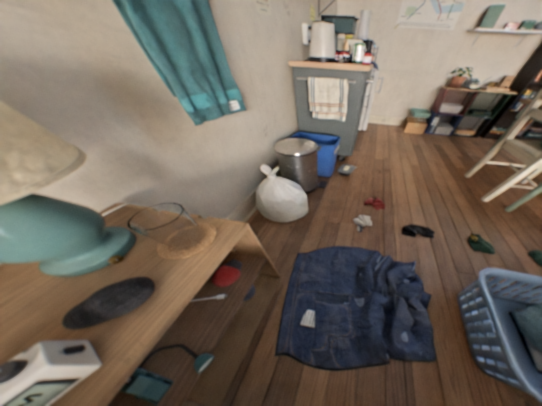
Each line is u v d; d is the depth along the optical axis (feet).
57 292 0.934
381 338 1.926
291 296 2.395
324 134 4.796
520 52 6.405
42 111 1.110
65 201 0.910
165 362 1.259
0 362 0.723
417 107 8.352
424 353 1.916
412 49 6.818
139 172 1.675
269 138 3.827
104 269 1.040
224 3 2.133
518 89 6.613
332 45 3.473
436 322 2.252
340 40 5.123
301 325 2.147
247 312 2.197
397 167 5.473
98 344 0.780
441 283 2.654
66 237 0.855
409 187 4.635
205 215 2.571
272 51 3.255
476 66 6.896
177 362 1.262
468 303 2.209
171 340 1.355
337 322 2.157
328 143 4.604
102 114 1.361
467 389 1.800
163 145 1.825
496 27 6.037
